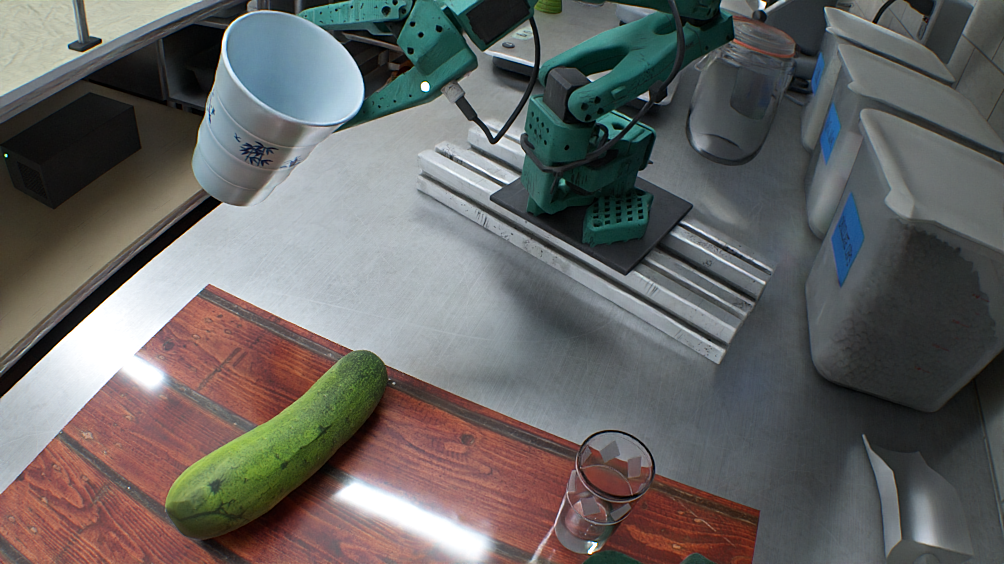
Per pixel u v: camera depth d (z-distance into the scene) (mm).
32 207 1493
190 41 2195
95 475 324
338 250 520
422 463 377
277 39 342
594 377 453
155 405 373
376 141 661
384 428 392
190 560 301
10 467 314
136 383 382
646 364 469
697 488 390
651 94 416
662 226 530
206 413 377
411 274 510
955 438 444
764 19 930
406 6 335
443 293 498
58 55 1066
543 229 510
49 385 367
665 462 403
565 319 495
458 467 378
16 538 280
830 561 353
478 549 339
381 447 381
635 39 425
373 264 513
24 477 309
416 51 340
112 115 1618
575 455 396
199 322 433
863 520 379
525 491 372
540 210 512
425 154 576
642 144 504
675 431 424
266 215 542
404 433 392
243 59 336
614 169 488
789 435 432
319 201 568
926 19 764
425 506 355
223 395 390
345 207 566
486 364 449
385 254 524
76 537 291
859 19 780
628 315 508
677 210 552
